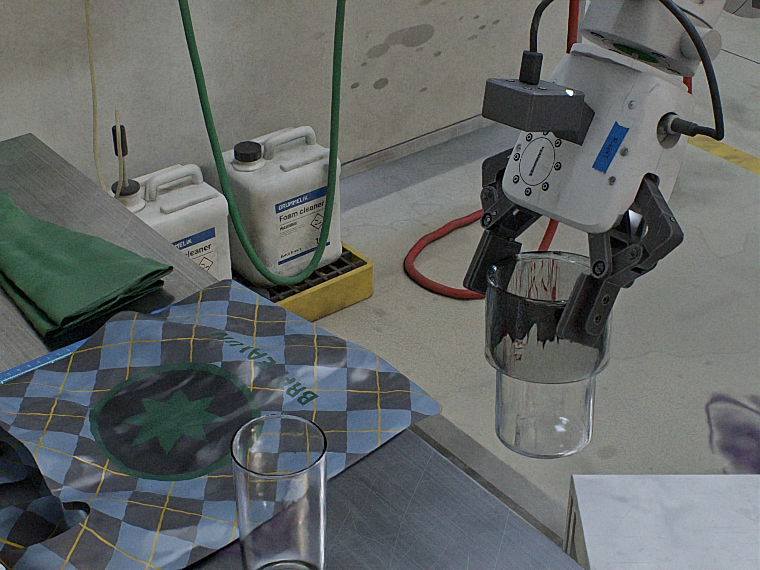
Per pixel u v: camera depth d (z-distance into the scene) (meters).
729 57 4.026
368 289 2.817
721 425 2.451
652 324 2.746
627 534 1.211
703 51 0.681
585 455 2.376
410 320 2.758
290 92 2.841
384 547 0.955
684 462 2.359
